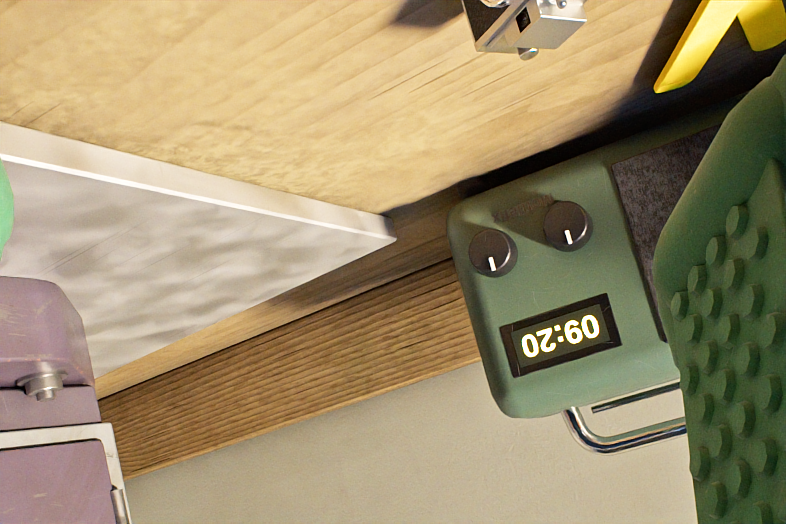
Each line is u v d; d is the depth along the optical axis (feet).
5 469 1.423
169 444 2.746
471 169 1.678
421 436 2.403
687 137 1.536
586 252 1.590
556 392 1.603
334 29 1.055
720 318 0.238
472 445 2.331
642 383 1.592
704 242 0.249
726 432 0.223
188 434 2.710
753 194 0.226
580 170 1.609
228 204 1.362
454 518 2.352
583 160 1.614
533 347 1.610
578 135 1.653
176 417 2.734
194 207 1.330
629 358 1.556
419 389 2.409
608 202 1.582
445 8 1.077
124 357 2.164
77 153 1.123
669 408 2.090
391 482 2.445
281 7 0.980
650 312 1.545
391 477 2.445
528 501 2.253
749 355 0.212
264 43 1.043
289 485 2.610
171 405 2.745
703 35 1.273
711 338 0.242
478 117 1.439
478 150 1.588
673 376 1.584
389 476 2.449
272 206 1.458
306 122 1.284
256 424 2.586
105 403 2.882
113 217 1.284
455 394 2.357
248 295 1.909
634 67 1.411
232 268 1.685
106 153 1.167
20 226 1.226
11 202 0.252
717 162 0.236
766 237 0.215
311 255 1.743
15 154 1.039
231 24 0.986
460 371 2.351
